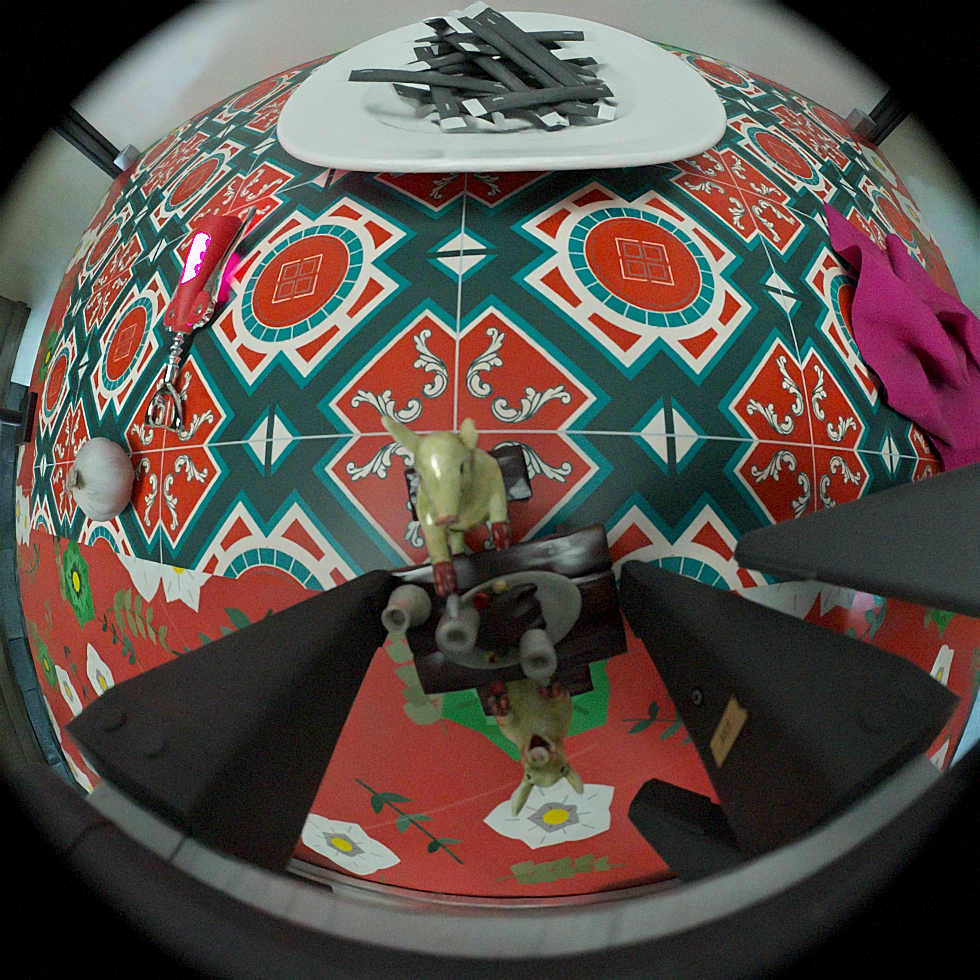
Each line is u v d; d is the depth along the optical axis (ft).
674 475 0.433
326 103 0.394
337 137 0.376
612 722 0.429
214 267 0.450
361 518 0.454
